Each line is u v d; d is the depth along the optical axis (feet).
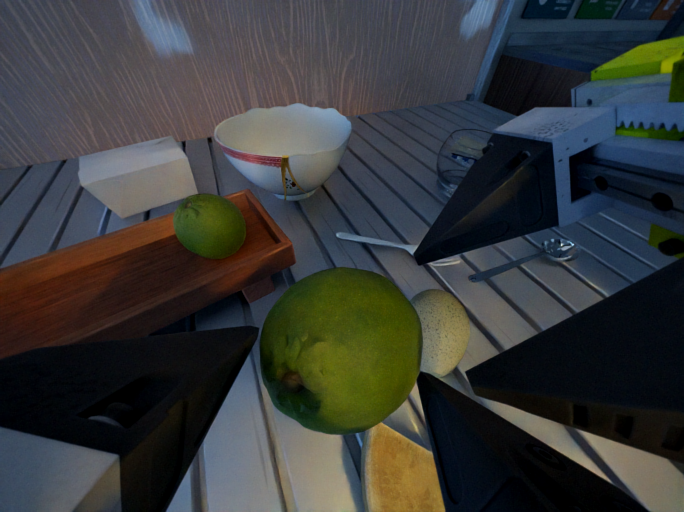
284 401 0.226
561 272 0.988
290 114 1.346
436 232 0.363
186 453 0.173
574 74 3.901
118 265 0.823
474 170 0.377
